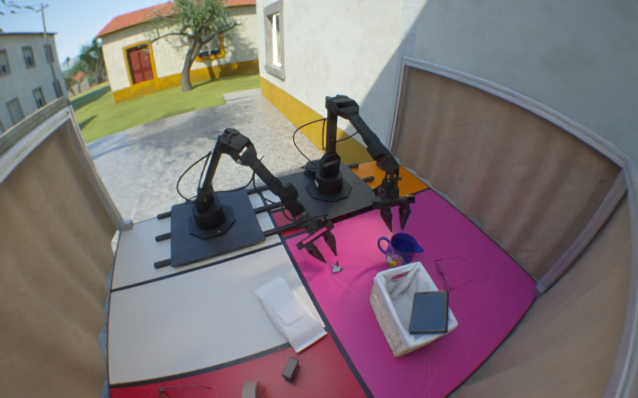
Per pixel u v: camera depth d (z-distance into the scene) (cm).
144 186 260.6
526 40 67.0
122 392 39.4
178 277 75.5
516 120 69.0
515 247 79.8
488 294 68.9
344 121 246.7
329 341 60.9
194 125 420.1
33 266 32.4
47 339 27.0
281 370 53.6
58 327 32.8
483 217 96.4
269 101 519.9
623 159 30.8
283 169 288.5
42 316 28.6
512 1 62.8
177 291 70.9
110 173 288.4
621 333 9.3
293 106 380.1
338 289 75.1
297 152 323.0
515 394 22.8
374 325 64.5
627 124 36.4
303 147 335.0
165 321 61.4
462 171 101.9
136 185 262.4
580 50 45.4
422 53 128.5
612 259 23.5
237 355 56.1
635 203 16.3
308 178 120.9
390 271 64.2
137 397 39.8
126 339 53.3
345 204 105.3
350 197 109.2
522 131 68.1
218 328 62.3
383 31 151.3
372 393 48.1
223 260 83.1
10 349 14.9
